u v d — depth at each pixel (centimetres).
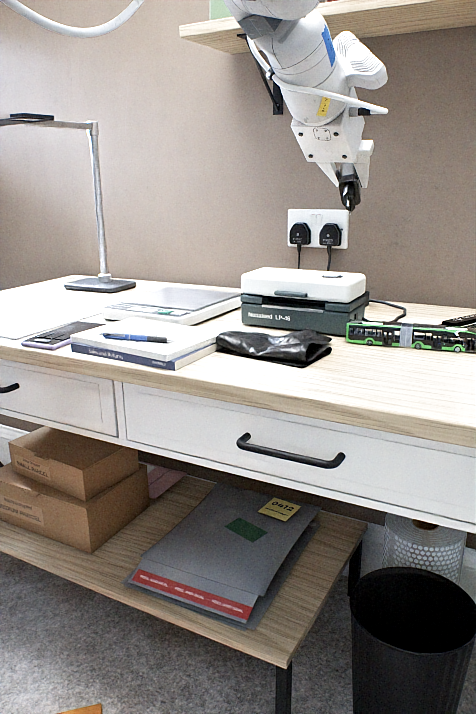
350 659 127.4
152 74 143.3
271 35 59.3
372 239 128.4
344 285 97.7
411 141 118.8
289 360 87.4
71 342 100.1
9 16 159.7
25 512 140.7
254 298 106.6
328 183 129.7
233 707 116.3
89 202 164.0
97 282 149.8
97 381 95.6
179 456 91.6
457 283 122.2
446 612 112.5
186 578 120.5
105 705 117.1
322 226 132.2
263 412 81.4
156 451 93.7
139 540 138.1
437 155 117.2
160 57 140.9
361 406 71.1
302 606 115.7
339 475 78.1
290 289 102.6
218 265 149.3
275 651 104.7
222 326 109.5
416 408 70.0
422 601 115.7
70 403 100.1
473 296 121.3
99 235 147.0
